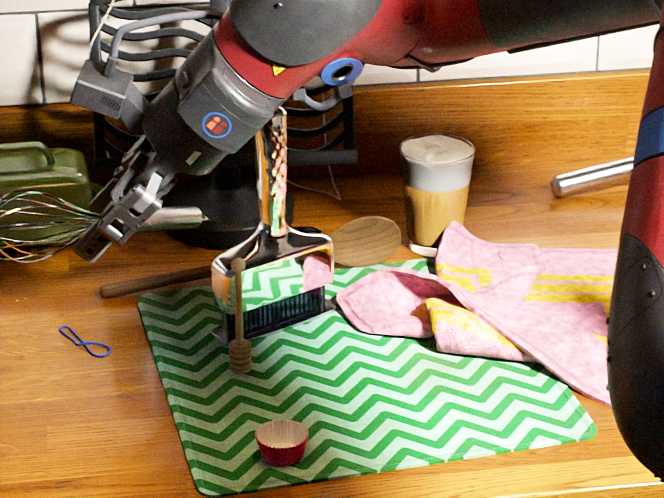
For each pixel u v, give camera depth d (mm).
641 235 925
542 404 1413
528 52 1817
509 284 1552
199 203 1699
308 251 1509
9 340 1518
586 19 1282
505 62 1818
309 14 1257
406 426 1383
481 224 1730
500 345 1468
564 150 1869
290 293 1515
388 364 1473
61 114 1757
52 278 1626
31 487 1311
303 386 1440
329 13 1256
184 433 1374
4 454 1353
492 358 1481
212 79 1277
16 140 1763
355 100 1802
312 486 1311
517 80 1825
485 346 1469
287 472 1324
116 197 1367
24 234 1671
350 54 1313
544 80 1826
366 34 1297
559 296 1581
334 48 1280
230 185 1716
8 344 1511
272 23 1266
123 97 1334
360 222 1616
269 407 1410
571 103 1844
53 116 1757
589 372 1443
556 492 1304
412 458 1341
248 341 1458
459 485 1312
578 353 1455
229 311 1486
